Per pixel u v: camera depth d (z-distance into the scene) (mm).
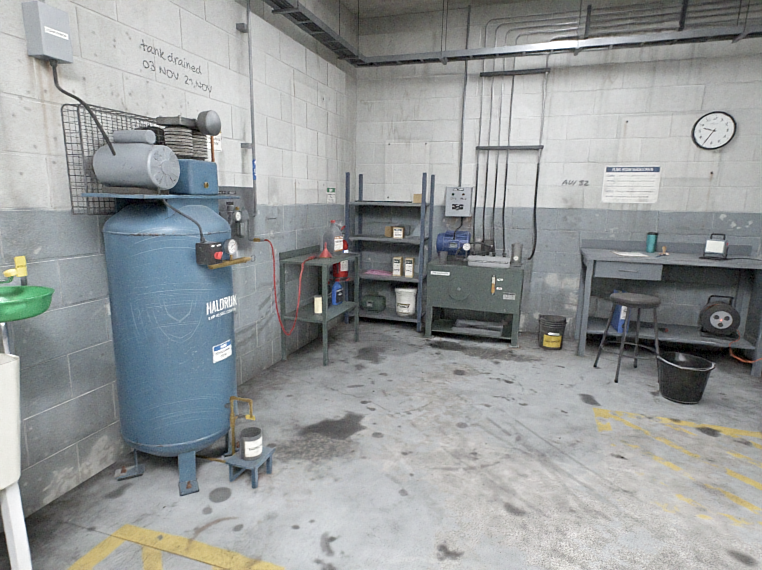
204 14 2680
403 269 5007
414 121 4711
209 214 2064
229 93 2928
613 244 4322
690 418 2930
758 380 3588
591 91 4188
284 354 3765
